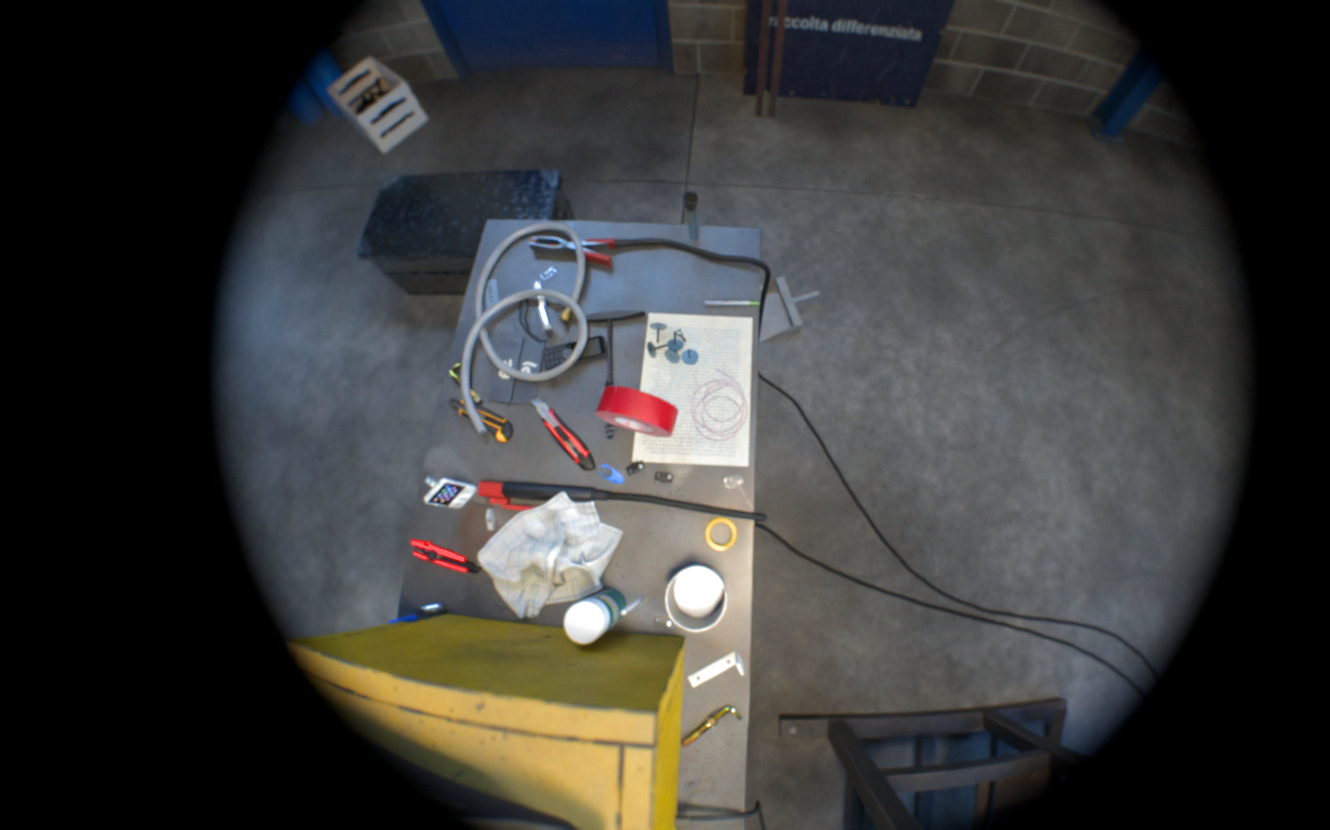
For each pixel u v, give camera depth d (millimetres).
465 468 909
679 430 946
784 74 2320
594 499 876
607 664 597
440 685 440
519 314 1021
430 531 864
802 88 2388
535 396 960
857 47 2159
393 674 441
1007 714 1422
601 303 1043
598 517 882
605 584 844
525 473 909
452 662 523
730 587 848
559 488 874
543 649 641
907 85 2326
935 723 1417
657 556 864
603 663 600
